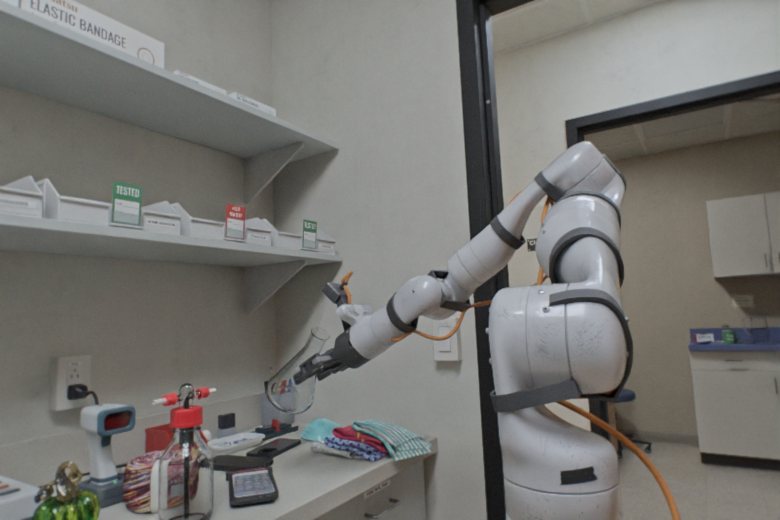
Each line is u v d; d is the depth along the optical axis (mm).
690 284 4370
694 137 4224
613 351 372
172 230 1077
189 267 1442
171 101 1204
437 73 1430
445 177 1394
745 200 3934
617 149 4461
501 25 2439
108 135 1278
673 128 3975
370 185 1531
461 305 863
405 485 1261
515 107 2635
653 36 2301
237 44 1679
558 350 385
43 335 1111
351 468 1095
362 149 1557
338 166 1604
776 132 4117
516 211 781
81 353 1174
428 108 1439
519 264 2567
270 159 1583
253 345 1615
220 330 1512
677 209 4463
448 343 1318
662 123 3854
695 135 4174
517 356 399
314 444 1236
